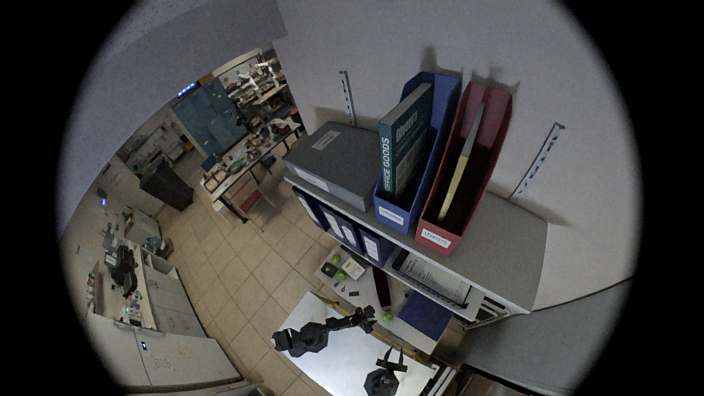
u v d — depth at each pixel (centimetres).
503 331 91.6
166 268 237.2
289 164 63.5
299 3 38.2
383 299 110.6
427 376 81.4
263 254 248.5
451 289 68.1
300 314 117.9
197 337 151.5
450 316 91.7
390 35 35.5
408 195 54.2
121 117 24.5
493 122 34.1
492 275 36.8
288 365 160.7
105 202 200.2
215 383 116.0
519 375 49.8
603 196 22.3
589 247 31.4
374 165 53.6
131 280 141.0
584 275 36.7
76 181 17.8
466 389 94.7
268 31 44.9
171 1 14.6
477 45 26.0
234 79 394.1
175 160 520.8
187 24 26.2
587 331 28.2
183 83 34.7
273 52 437.3
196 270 249.8
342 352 99.5
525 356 55.6
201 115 343.2
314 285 212.6
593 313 29.8
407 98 33.2
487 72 29.0
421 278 73.5
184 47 29.5
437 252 43.4
